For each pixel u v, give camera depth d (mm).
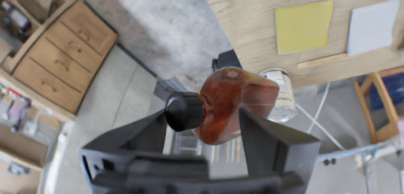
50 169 714
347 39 264
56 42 634
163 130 115
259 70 412
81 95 783
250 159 98
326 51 311
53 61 615
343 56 306
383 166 802
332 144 1289
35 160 638
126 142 61
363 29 222
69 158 705
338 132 1313
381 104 1041
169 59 1487
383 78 925
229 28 307
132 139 66
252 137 97
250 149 100
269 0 238
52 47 610
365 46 246
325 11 222
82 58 803
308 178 59
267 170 72
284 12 248
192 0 931
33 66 496
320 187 1119
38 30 521
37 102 501
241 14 274
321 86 1578
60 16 690
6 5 313
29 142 635
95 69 905
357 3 186
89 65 848
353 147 1127
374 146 802
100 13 1019
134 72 1426
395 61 260
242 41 333
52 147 747
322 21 242
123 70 1306
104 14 1031
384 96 807
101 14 1029
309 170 58
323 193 1065
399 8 143
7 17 410
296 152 57
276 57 360
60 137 773
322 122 1481
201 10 995
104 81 1107
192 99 109
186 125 103
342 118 1359
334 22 240
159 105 2234
